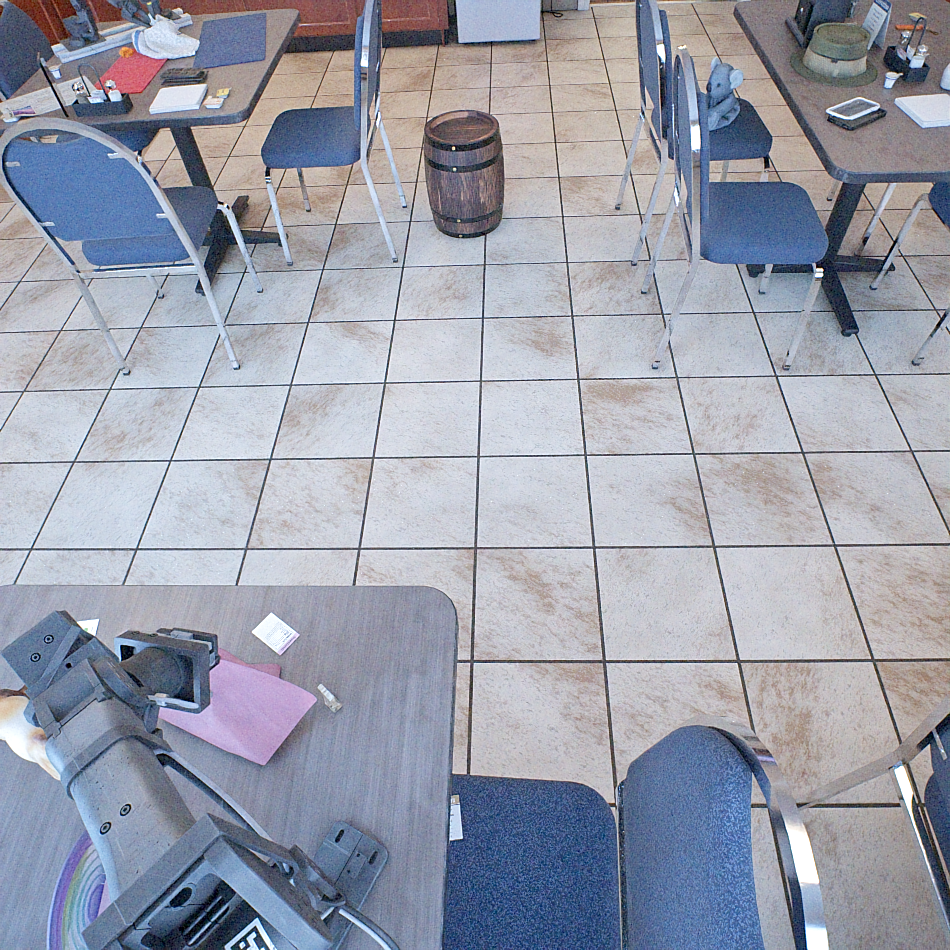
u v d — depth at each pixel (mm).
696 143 1677
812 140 1751
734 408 2161
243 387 2338
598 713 1593
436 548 1899
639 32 2341
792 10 2279
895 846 1386
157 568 1902
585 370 2301
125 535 1978
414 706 877
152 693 625
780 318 2416
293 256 2806
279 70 4023
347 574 1860
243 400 2298
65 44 2348
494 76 3800
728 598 1757
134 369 2426
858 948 1283
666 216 2276
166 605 986
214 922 408
